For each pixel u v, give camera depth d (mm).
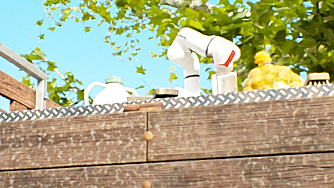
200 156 1224
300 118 1197
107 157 1280
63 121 1343
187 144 1242
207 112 1257
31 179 1309
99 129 1311
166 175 1227
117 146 1283
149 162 1258
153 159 1250
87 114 1420
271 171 1171
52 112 1447
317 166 1150
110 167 1269
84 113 1423
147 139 1267
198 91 2361
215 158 1220
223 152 1214
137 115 1298
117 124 1303
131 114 1303
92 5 8970
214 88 2223
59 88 7890
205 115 1256
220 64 2165
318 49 5218
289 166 1165
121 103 1404
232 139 1219
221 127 1236
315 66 5753
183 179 1214
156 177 1232
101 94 2234
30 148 1340
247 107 1237
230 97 1335
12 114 1477
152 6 5783
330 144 1161
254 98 1319
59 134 1334
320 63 5597
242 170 1188
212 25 4962
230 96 1336
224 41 2239
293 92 1299
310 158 1160
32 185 1303
